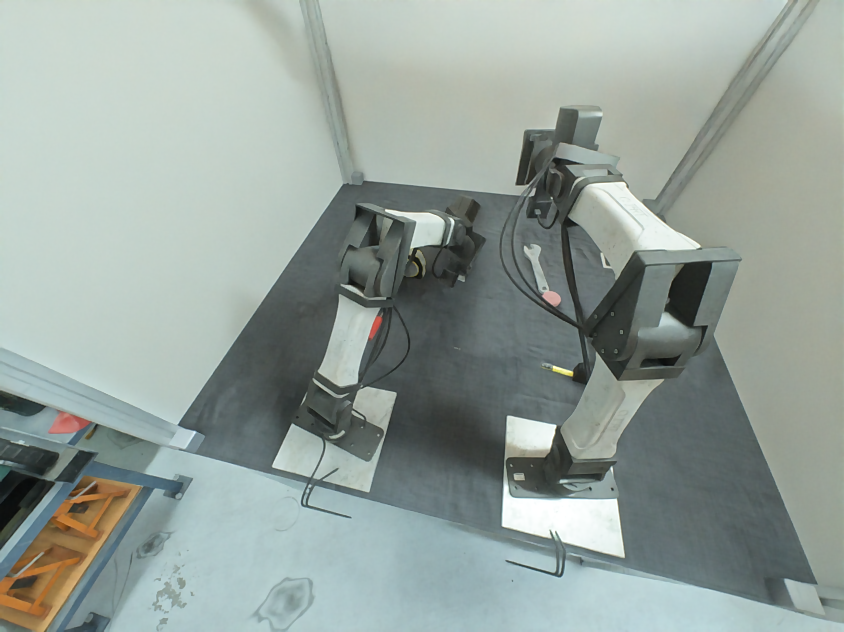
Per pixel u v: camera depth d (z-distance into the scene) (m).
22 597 1.010
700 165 0.927
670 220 1.029
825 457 0.507
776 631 1.049
